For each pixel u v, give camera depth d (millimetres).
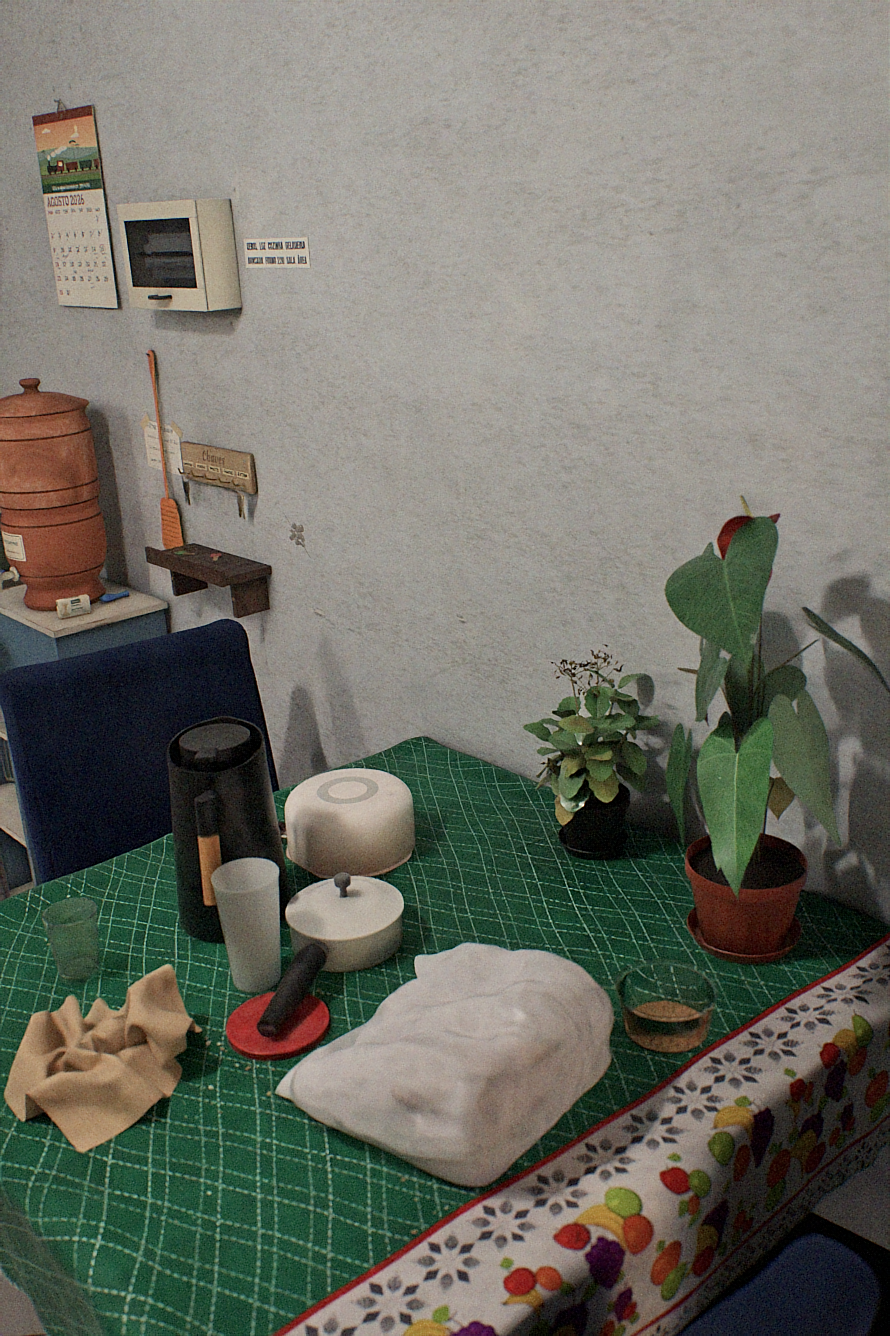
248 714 2314
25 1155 1276
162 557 2594
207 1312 1086
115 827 2175
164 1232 1174
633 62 1560
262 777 1609
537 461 1872
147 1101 1313
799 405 1515
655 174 1580
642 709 1848
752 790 1368
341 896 1597
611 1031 1422
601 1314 1141
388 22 1859
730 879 1375
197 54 2233
